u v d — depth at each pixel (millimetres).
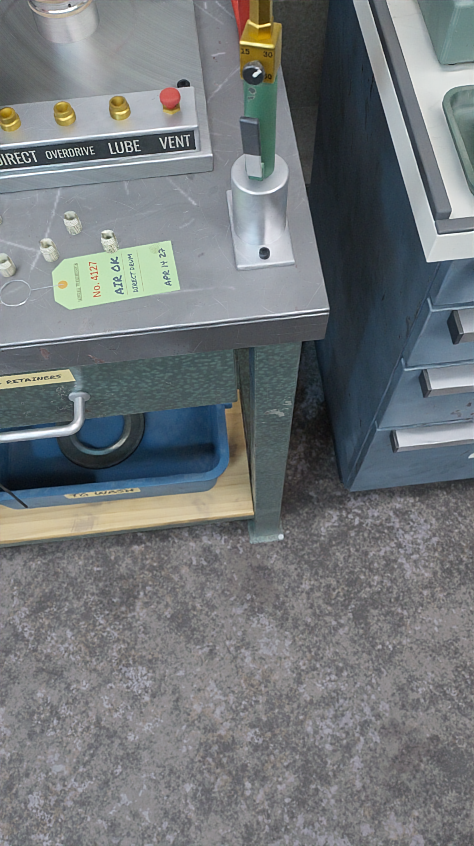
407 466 1177
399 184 736
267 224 547
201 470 1232
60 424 1269
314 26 1049
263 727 1233
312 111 1203
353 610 1315
